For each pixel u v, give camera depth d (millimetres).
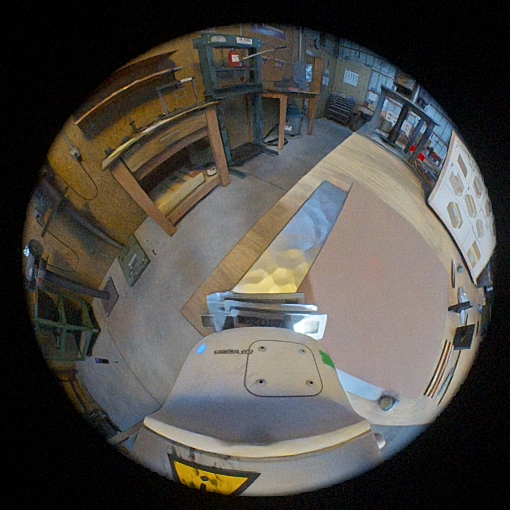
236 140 1586
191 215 1251
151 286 1010
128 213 1044
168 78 327
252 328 60
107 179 636
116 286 1007
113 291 975
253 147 1487
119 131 438
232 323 89
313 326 99
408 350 94
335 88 1660
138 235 1212
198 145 1230
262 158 1566
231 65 401
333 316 123
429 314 105
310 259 149
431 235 160
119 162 418
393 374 86
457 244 138
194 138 751
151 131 436
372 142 315
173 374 749
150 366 754
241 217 1214
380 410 68
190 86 548
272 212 172
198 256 1094
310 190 187
